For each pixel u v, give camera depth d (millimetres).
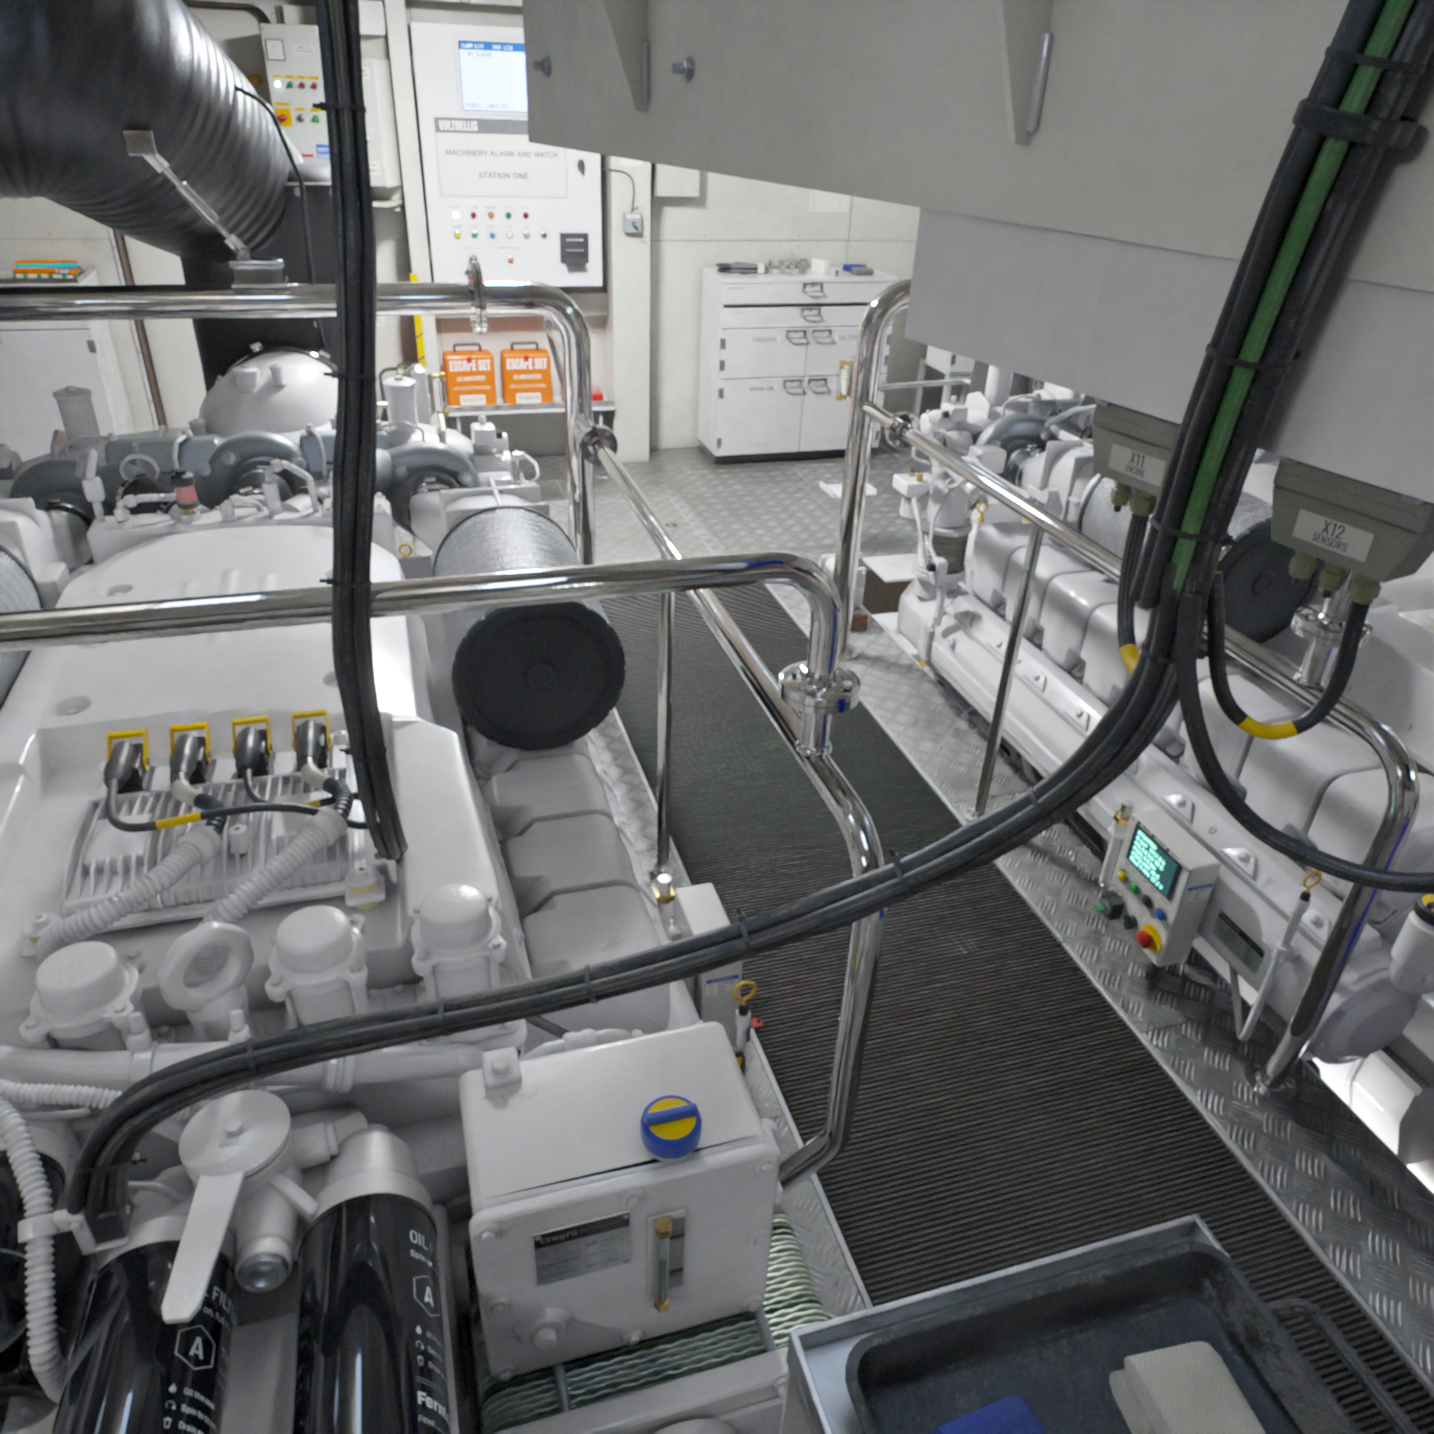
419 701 1887
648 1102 1132
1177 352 846
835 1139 1619
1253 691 2326
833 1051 2195
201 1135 1082
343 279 1051
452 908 1272
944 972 2405
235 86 2579
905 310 5762
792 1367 663
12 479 2635
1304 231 679
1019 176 934
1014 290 976
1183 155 797
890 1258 1814
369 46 4336
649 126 1463
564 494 5077
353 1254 1010
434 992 1295
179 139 2453
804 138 1179
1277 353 726
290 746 1755
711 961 1022
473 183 4607
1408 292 691
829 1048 2203
